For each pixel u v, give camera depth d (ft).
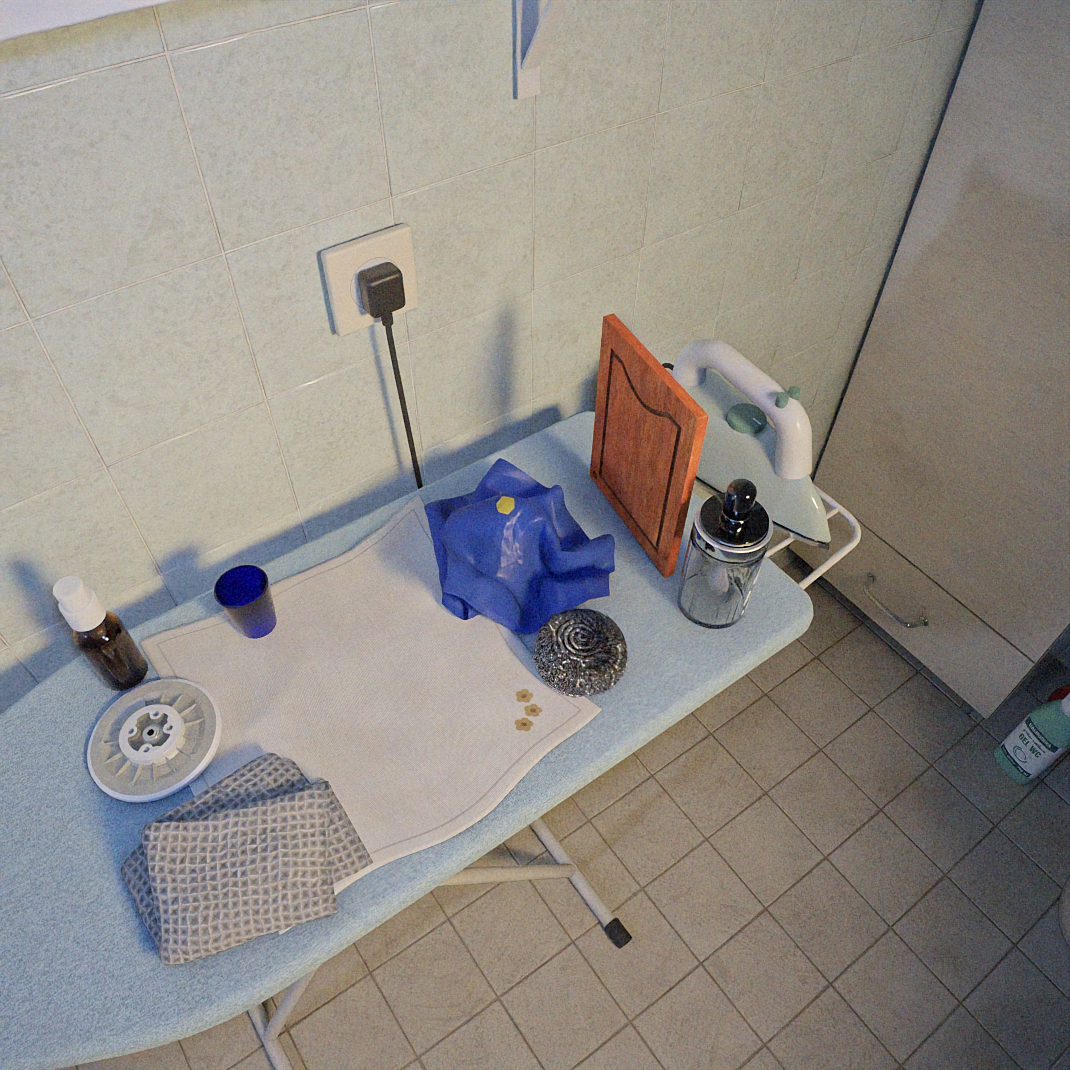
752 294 3.725
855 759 5.275
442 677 2.415
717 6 2.576
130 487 2.449
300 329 2.453
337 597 2.598
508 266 2.773
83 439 2.257
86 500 2.385
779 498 2.795
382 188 2.312
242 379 2.443
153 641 2.486
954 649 5.057
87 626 2.158
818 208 3.599
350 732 2.301
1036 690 5.596
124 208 1.940
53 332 2.025
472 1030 4.279
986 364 4.043
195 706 2.319
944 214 3.873
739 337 3.888
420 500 2.863
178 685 2.360
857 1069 4.152
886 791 5.135
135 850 2.031
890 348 4.481
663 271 3.259
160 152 1.907
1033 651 4.560
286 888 1.936
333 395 2.687
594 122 2.596
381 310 2.414
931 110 3.625
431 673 2.423
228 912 1.885
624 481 2.689
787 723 5.442
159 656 2.453
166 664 2.435
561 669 2.325
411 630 2.517
